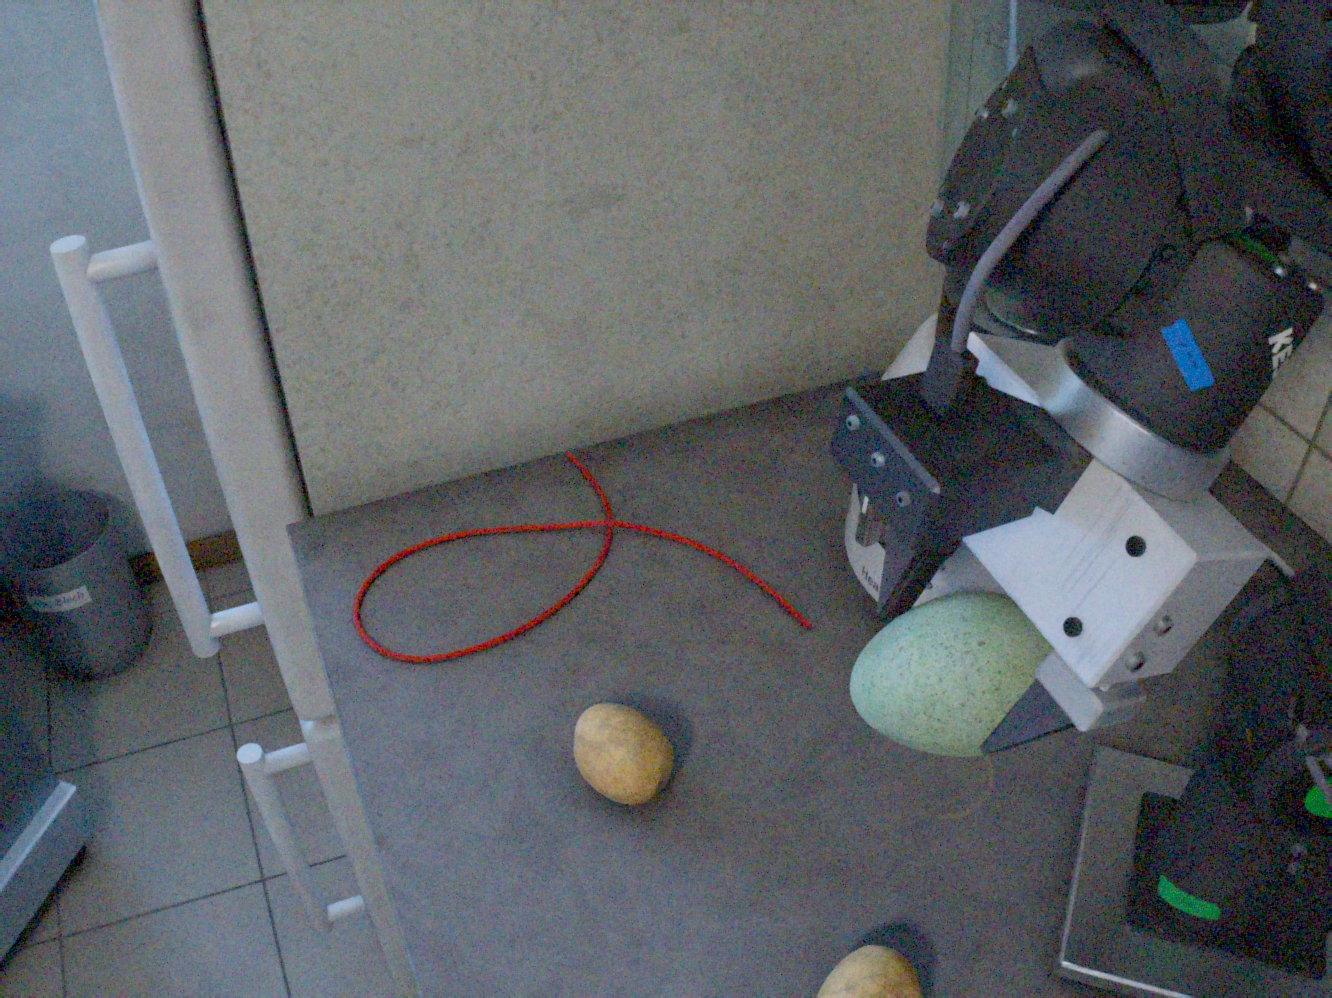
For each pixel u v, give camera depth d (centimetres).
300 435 66.4
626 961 47.2
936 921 48.2
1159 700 57.6
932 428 27.9
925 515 26.9
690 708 58.2
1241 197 26.2
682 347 73.8
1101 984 44.4
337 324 63.0
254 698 175.3
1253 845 40.6
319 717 85.3
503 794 54.1
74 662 174.1
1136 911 45.8
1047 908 48.4
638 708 58.2
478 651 61.4
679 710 58.1
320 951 141.4
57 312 160.9
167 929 142.9
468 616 63.4
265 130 54.7
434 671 60.3
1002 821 52.2
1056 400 31.4
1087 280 27.9
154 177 56.4
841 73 65.8
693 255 69.8
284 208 57.6
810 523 69.2
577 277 67.5
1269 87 26.6
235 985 137.0
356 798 92.5
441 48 55.8
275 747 167.8
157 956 139.7
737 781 54.6
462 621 63.1
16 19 134.3
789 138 67.3
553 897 49.7
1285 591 40.7
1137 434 29.6
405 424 69.0
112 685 176.9
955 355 27.3
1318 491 66.7
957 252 28.7
